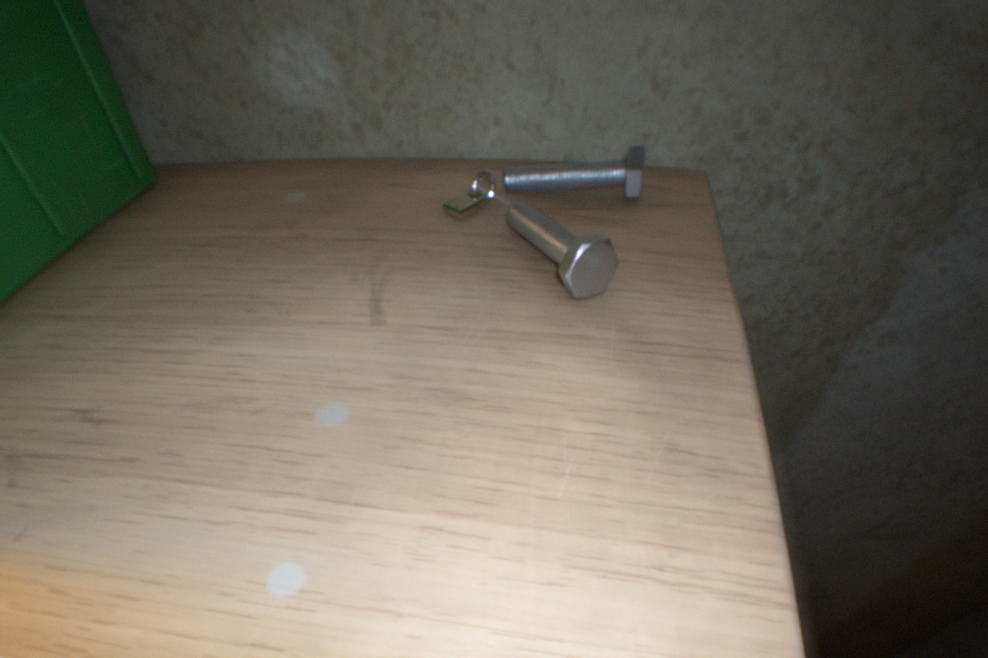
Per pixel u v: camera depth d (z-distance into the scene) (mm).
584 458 120
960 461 321
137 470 124
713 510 110
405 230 187
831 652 598
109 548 112
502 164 220
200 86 219
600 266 149
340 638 97
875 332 262
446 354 144
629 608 98
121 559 110
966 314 242
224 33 200
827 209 218
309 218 198
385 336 150
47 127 174
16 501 121
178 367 147
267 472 122
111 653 97
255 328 156
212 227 199
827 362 284
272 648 97
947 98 174
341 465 122
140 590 105
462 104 212
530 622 98
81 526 116
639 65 188
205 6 192
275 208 205
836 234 226
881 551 419
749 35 173
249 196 215
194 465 124
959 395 281
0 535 115
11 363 155
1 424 138
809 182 211
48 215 181
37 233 181
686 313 151
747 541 106
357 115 222
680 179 206
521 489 115
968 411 289
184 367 147
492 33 188
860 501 374
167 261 185
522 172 193
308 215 199
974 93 170
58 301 175
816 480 365
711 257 169
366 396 135
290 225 195
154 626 100
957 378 273
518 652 95
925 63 167
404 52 198
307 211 202
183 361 149
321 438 127
